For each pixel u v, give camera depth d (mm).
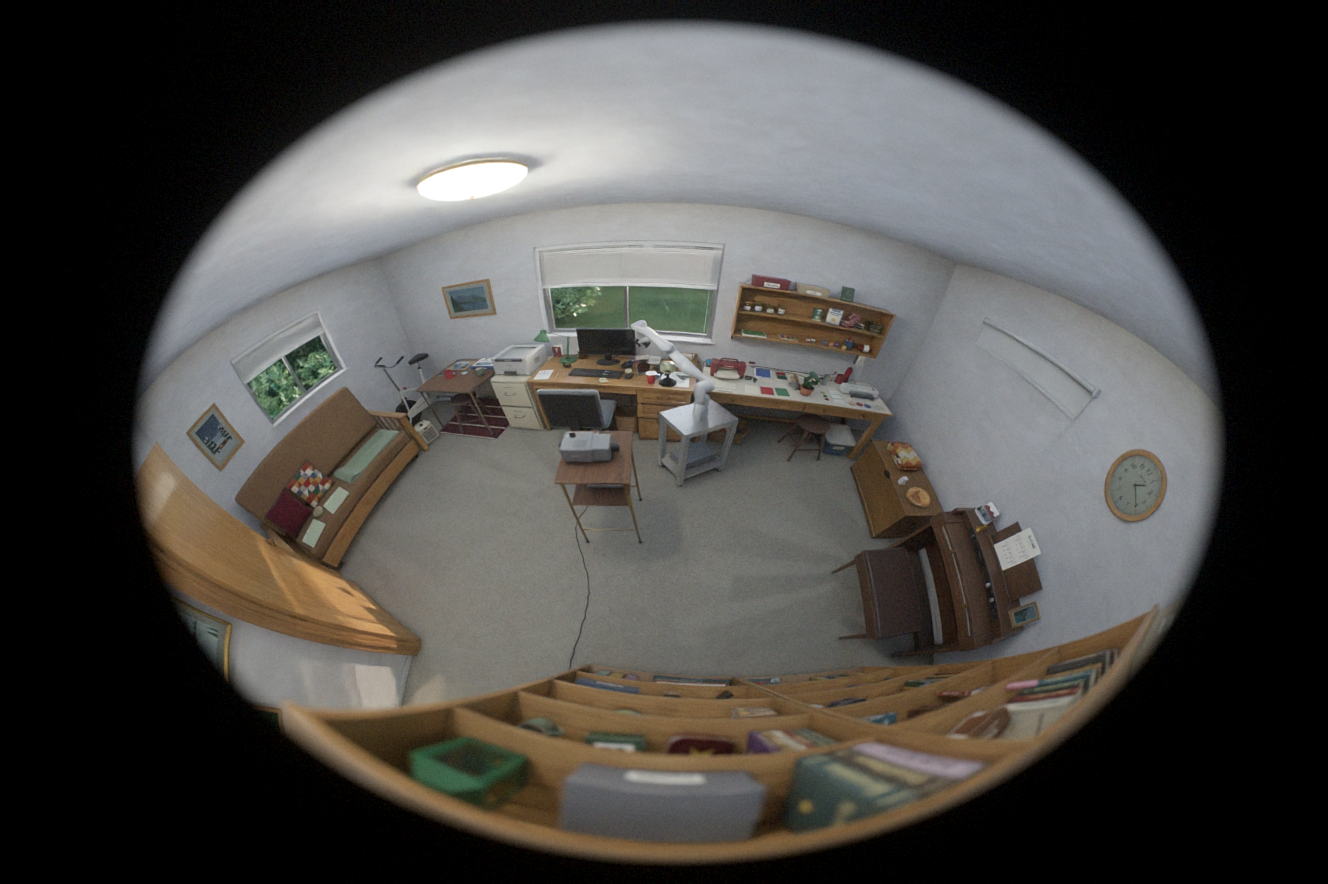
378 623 916
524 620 1424
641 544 1972
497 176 409
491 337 2603
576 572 1757
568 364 2550
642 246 1855
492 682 1007
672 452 2383
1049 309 723
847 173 435
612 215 1599
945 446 1856
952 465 1747
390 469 2023
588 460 1397
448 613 1341
